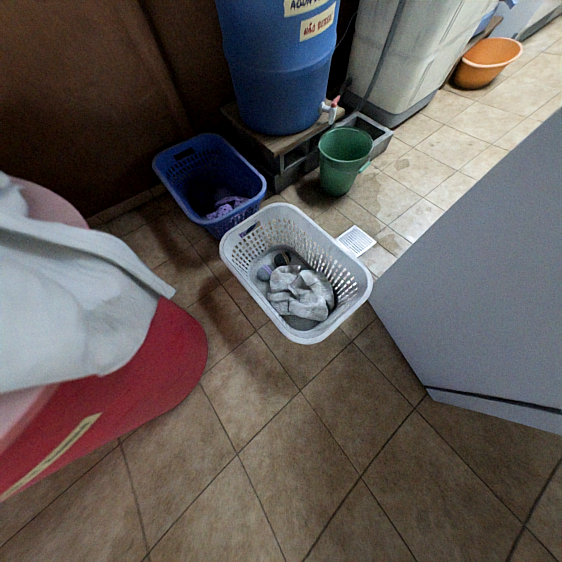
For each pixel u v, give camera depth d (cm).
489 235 43.3
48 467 40.5
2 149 89.7
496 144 139.9
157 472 78.6
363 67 138.9
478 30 151.4
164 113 108.9
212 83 113.1
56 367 25.8
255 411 84.1
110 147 105.4
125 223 126.6
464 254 49.0
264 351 93.2
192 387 85.0
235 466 77.9
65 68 85.1
